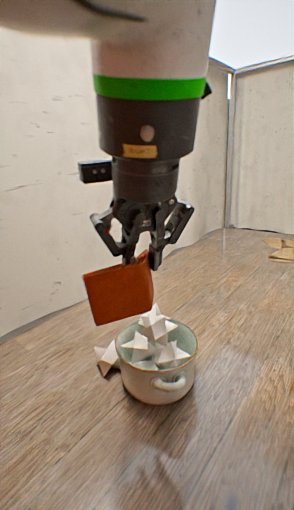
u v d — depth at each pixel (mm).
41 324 639
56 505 299
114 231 808
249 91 1170
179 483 313
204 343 542
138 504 296
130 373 404
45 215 632
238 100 1215
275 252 963
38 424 394
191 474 321
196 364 489
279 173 1183
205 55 218
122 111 227
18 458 350
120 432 375
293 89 1068
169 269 907
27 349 555
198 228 1183
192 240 1144
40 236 633
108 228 315
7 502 305
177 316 639
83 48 627
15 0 105
